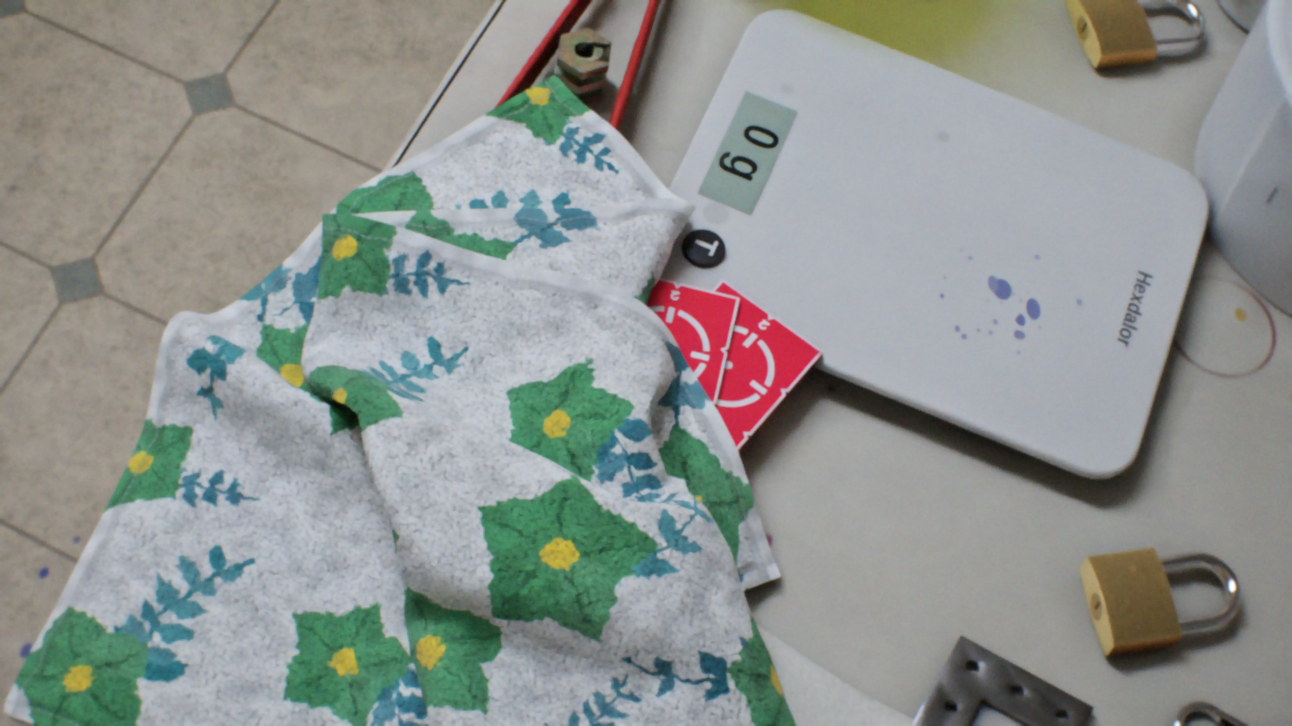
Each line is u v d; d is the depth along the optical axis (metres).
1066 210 1.020
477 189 0.974
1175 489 0.976
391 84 2.165
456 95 1.031
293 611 0.890
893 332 0.976
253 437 0.919
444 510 0.857
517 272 0.940
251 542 0.904
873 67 1.047
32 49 2.134
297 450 0.912
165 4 2.180
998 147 1.033
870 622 0.926
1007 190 1.022
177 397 0.928
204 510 0.908
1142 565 0.939
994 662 0.919
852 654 0.918
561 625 0.853
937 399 0.962
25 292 2.001
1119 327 0.993
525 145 0.991
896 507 0.954
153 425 0.931
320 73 2.161
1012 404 0.966
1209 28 1.113
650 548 0.864
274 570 0.898
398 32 2.197
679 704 0.861
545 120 0.999
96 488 1.916
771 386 0.952
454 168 0.979
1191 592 0.952
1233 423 0.997
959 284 0.993
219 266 2.041
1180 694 0.927
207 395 0.922
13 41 2.136
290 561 0.901
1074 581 0.948
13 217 2.038
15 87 2.110
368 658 0.882
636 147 1.029
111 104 2.113
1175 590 0.951
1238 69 1.016
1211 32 1.111
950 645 0.926
